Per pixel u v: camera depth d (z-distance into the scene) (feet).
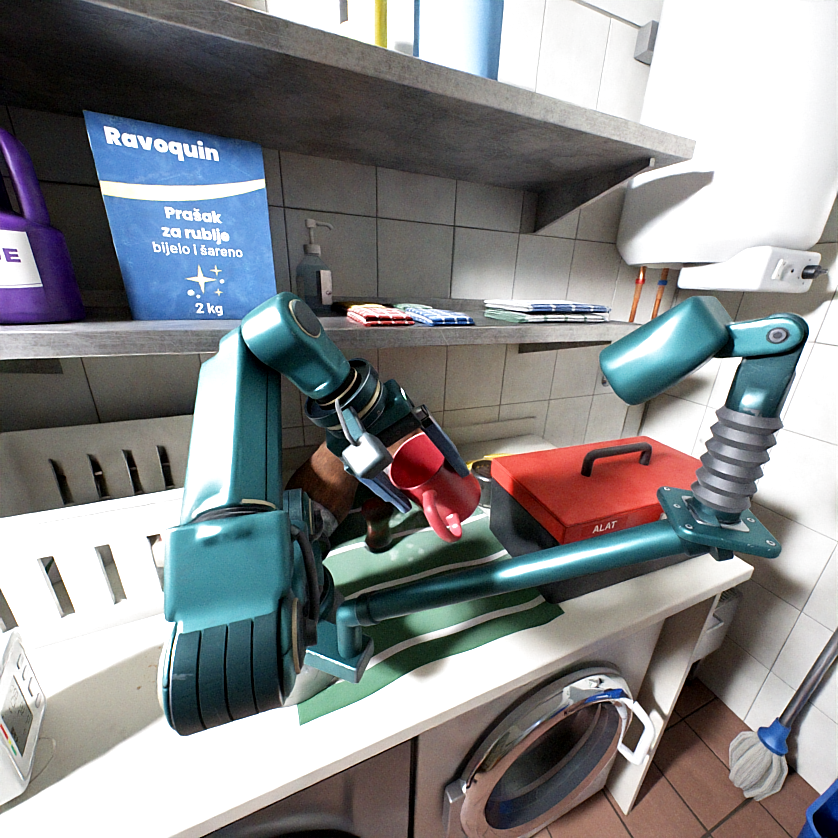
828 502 3.147
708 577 2.060
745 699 3.905
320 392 0.904
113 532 1.497
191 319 1.766
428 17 1.902
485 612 1.778
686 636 2.526
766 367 0.697
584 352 3.956
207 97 1.660
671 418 4.374
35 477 2.147
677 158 2.171
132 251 1.588
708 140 2.418
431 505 1.240
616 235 3.603
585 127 1.848
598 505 1.775
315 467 2.139
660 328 0.727
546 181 2.751
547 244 3.332
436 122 1.820
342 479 2.156
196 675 0.530
